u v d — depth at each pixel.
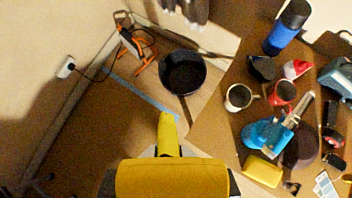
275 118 0.540
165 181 0.103
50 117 1.377
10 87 0.934
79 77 1.455
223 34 1.088
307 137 0.600
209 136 0.682
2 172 1.141
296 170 0.630
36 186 1.232
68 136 1.520
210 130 0.686
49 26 0.969
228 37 1.084
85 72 1.474
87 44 1.335
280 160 0.635
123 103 1.528
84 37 1.268
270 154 0.404
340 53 0.644
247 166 0.611
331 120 0.619
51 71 1.164
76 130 1.523
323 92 0.670
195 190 0.103
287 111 0.672
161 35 1.607
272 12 0.712
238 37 1.023
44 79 1.143
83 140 1.502
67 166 1.474
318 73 0.685
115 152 1.462
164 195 0.103
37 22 0.887
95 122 1.520
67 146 1.505
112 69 1.592
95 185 1.427
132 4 1.409
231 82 0.710
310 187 0.612
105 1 1.239
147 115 1.493
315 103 0.666
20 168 1.306
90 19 1.220
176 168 0.106
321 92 0.671
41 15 0.885
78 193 1.425
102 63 1.596
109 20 1.393
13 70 0.902
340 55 0.652
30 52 0.947
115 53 1.617
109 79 1.577
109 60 1.610
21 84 0.996
